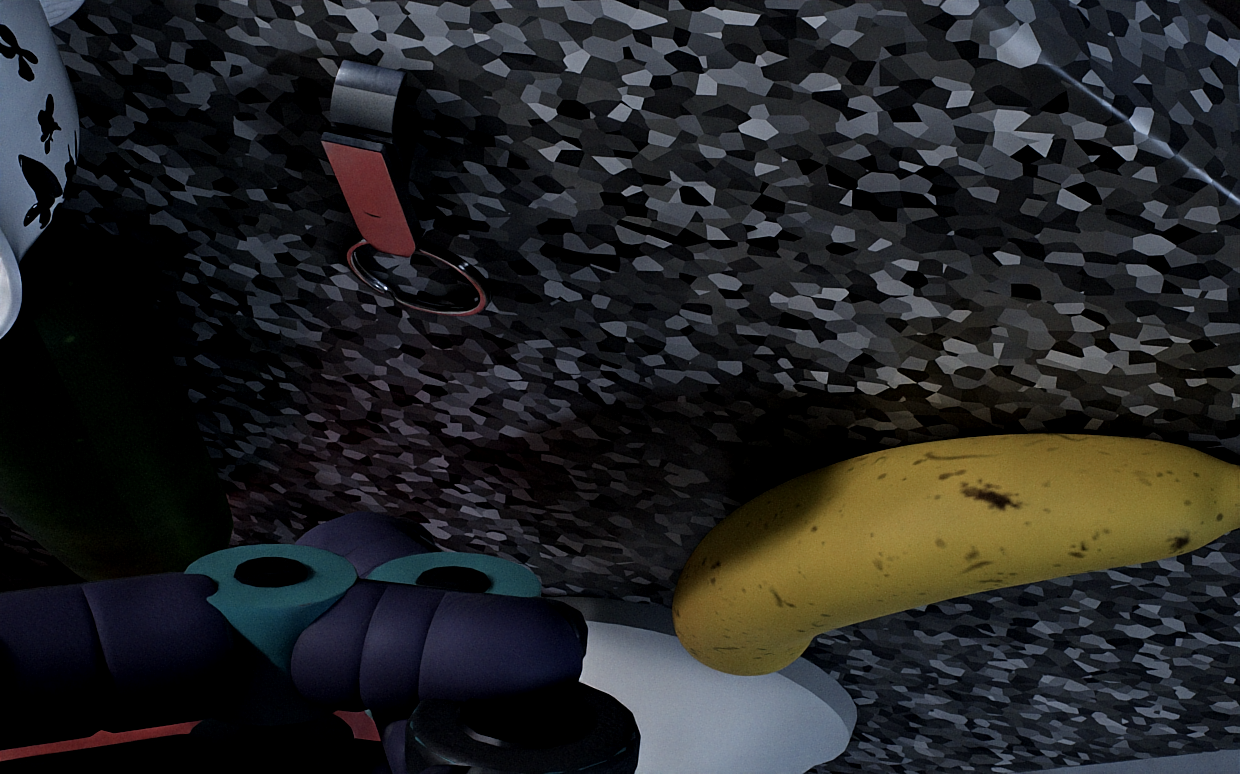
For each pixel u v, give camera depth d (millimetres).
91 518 392
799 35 268
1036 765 484
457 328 368
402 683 151
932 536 326
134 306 364
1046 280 303
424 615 152
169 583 152
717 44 275
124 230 369
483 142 312
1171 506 316
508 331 363
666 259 327
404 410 405
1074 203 284
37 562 555
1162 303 300
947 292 313
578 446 397
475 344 371
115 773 156
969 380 335
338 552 183
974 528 323
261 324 388
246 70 312
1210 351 308
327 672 152
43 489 380
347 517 189
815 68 274
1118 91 266
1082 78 263
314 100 314
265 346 396
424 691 151
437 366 383
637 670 456
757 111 286
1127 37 272
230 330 394
